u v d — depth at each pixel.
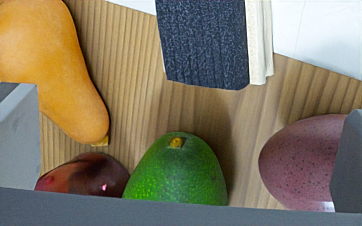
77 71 0.354
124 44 0.356
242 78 0.290
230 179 0.361
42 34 0.325
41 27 0.325
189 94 0.347
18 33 0.320
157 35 0.339
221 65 0.288
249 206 0.363
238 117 0.336
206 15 0.279
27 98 0.101
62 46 0.337
